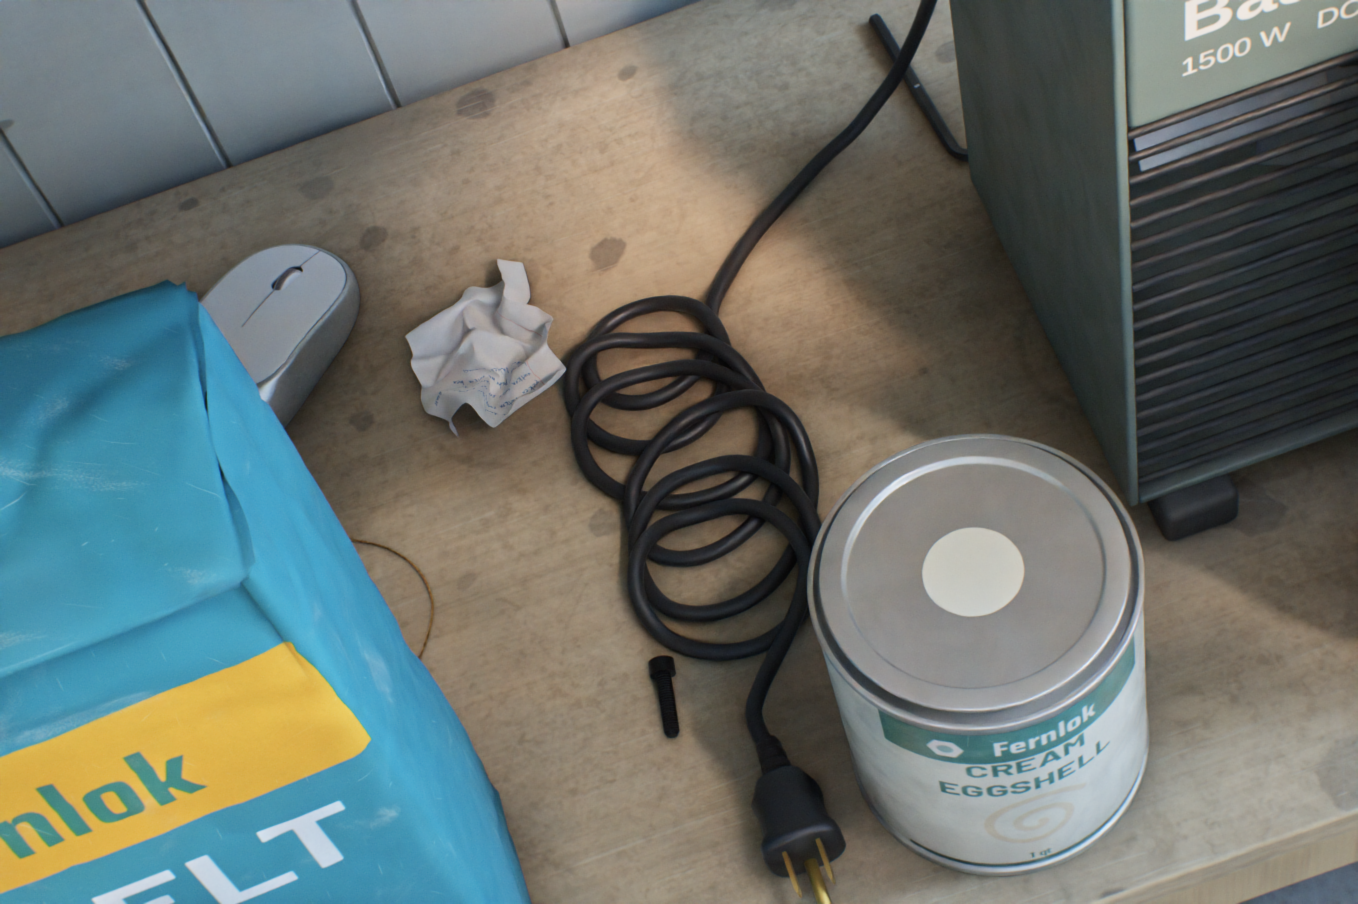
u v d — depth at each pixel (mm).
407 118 1064
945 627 738
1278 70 683
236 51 1026
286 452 646
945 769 752
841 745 858
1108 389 827
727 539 907
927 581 747
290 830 650
